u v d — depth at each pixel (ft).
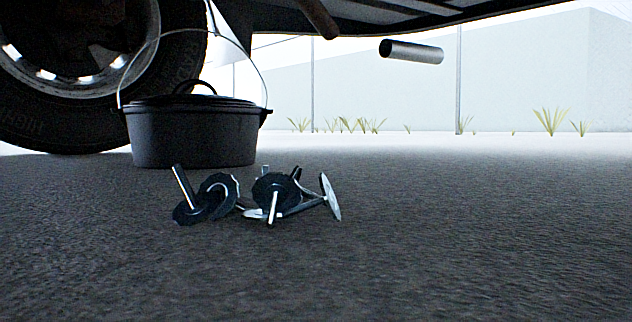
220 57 5.066
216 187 1.147
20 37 3.801
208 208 1.076
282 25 5.707
